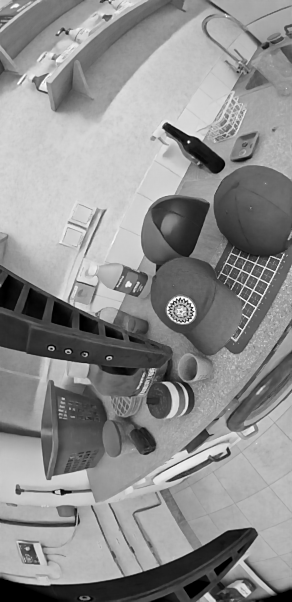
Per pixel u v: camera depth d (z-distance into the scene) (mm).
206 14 338
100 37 259
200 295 365
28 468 594
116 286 632
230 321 352
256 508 588
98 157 605
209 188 572
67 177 593
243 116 506
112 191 679
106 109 530
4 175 490
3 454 575
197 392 389
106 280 614
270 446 796
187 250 544
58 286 739
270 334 302
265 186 262
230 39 464
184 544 594
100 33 236
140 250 808
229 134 551
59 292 750
